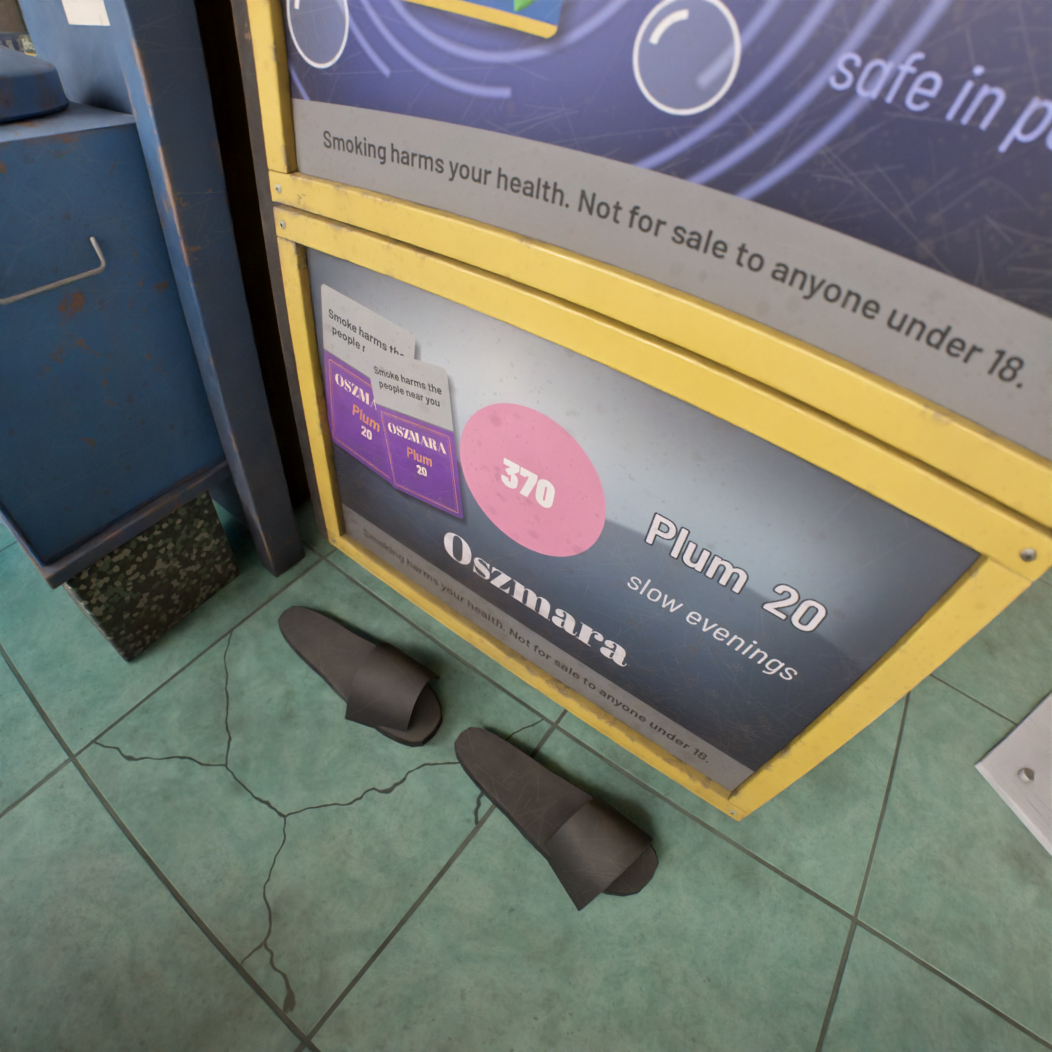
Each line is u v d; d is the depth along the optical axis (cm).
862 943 50.2
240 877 49.9
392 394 48.5
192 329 50.0
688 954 49.1
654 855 54.2
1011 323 20.1
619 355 31.9
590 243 30.1
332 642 67.9
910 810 60.6
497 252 32.7
